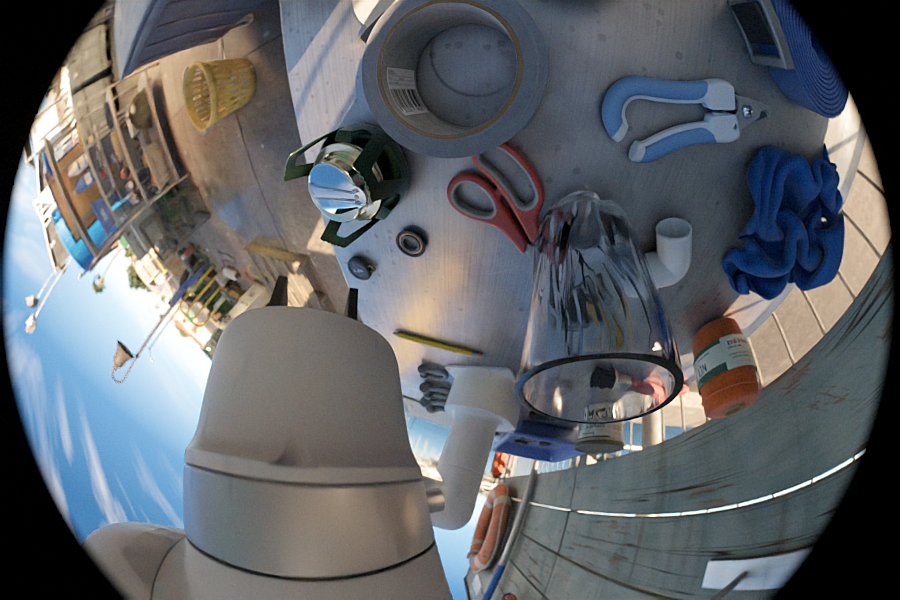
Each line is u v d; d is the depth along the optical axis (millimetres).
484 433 364
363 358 75
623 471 383
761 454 88
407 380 607
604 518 348
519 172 178
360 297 388
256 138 1187
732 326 158
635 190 150
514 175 181
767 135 54
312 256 1932
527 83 93
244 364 54
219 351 57
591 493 457
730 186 103
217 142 1272
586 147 145
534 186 172
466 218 226
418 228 252
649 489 274
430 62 133
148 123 909
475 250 249
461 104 152
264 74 833
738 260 120
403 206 237
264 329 63
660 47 69
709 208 125
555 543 462
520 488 1046
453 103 153
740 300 154
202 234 2611
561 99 127
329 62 142
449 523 268
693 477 189
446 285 301
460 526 271
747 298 148
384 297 364
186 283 2955
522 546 644
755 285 119
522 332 319
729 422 171
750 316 156
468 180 187
